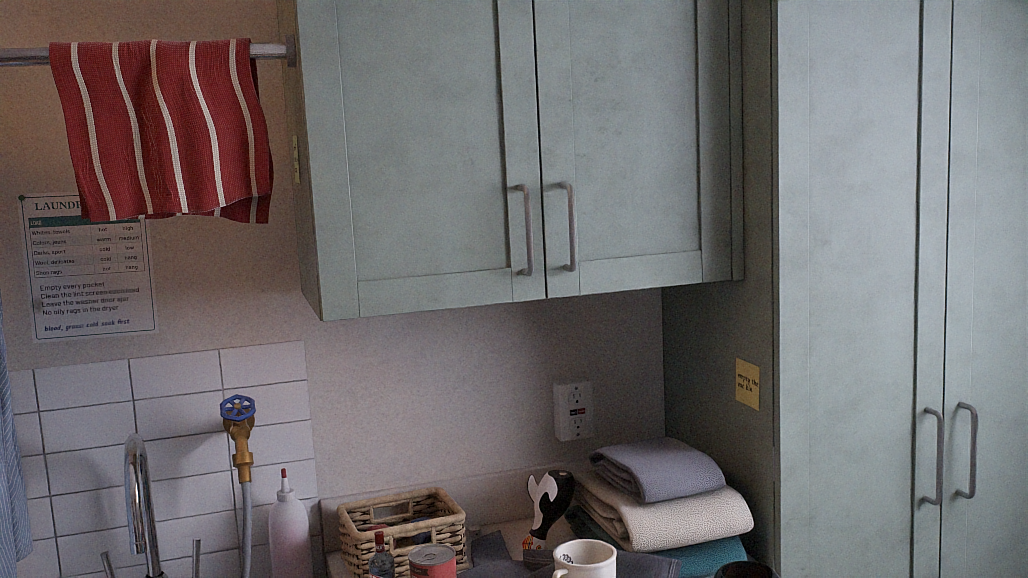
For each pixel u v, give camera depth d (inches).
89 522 66.67
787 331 61.62
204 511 68.89
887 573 67.07
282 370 69.10
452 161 57.89
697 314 71.72
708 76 61.78
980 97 63.72
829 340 62.93
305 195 58.62
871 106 61.36
